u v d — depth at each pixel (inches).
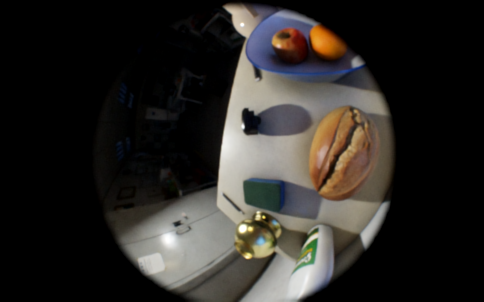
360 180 2.02
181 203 35.17
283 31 2.83
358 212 3.08
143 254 8.69
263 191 7.27
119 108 42.07
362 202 2.99
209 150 82.20
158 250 12.64
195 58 129.01
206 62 88.87
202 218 31.41
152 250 11.54
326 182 3.46
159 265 8.76
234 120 10.53
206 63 88.58
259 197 7.56
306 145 6.00
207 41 35.80
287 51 3.78
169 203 32.34
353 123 2.11
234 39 43.59
